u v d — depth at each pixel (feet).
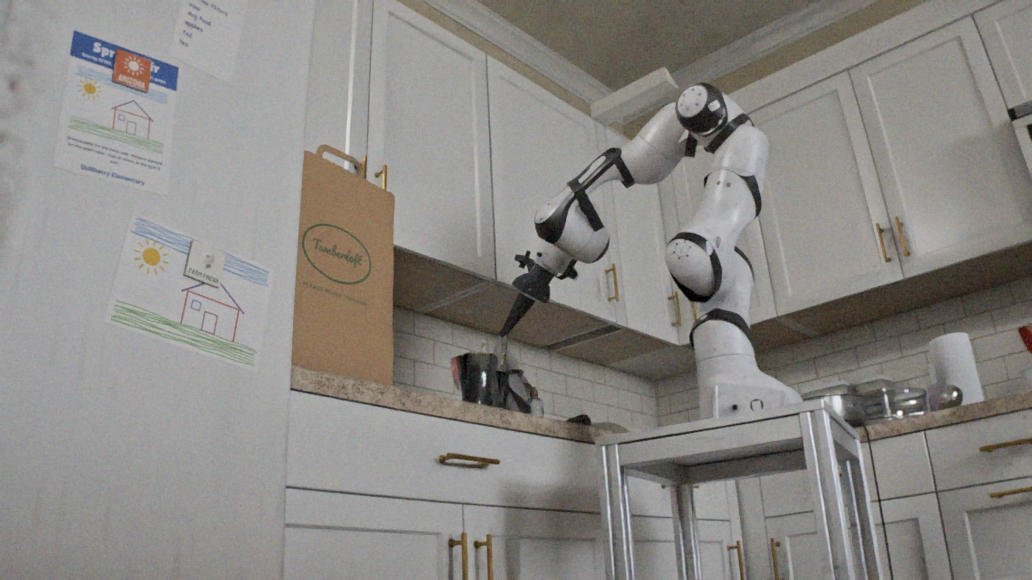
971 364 6.524
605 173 5.651
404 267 6.736
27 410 2.622
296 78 4.007
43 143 2.934
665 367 9.933
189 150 3.423
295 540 3.838
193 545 2.918
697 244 4.800
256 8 3.942
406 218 6.534
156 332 3.069
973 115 7.339
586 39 10.524
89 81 3.148
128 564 2.717
